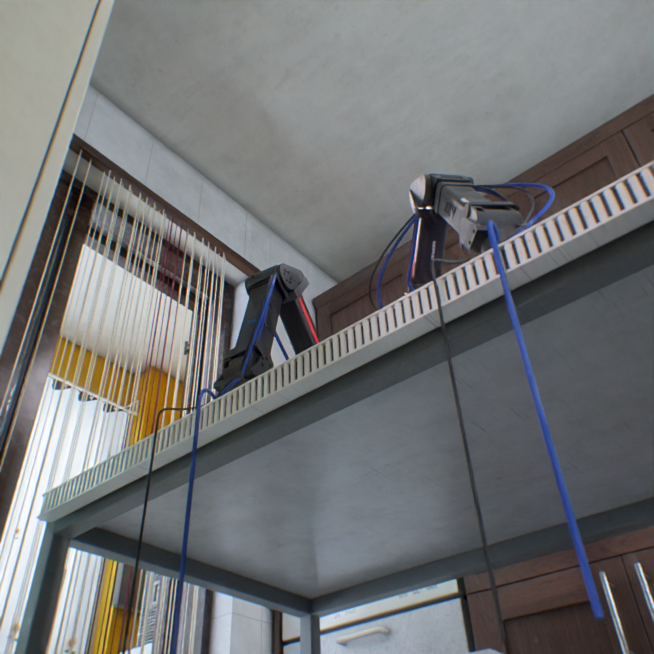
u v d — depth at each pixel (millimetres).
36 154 630
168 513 1236
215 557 1413
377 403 970
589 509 1280
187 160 2705
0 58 649
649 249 692
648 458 1126
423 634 1668
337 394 883
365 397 890
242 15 2264
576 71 2471
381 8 2263
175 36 2312
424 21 2303
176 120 2562
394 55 2392
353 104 2535
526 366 612
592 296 802
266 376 933
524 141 2695
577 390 960
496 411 997
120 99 2488
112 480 1081
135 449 1071
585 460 1126
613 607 1373
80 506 1150
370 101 2528
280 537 1343
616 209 681
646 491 1224
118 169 2277
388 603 1766
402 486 1183
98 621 2991
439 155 2730
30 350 1922
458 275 781
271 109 2539
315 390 913
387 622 1749
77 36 759
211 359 2541
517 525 1331
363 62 2407
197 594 1806
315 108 2542
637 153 2229
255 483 1155
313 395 911
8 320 530
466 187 1079
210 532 1311
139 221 2457
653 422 1035
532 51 2403
